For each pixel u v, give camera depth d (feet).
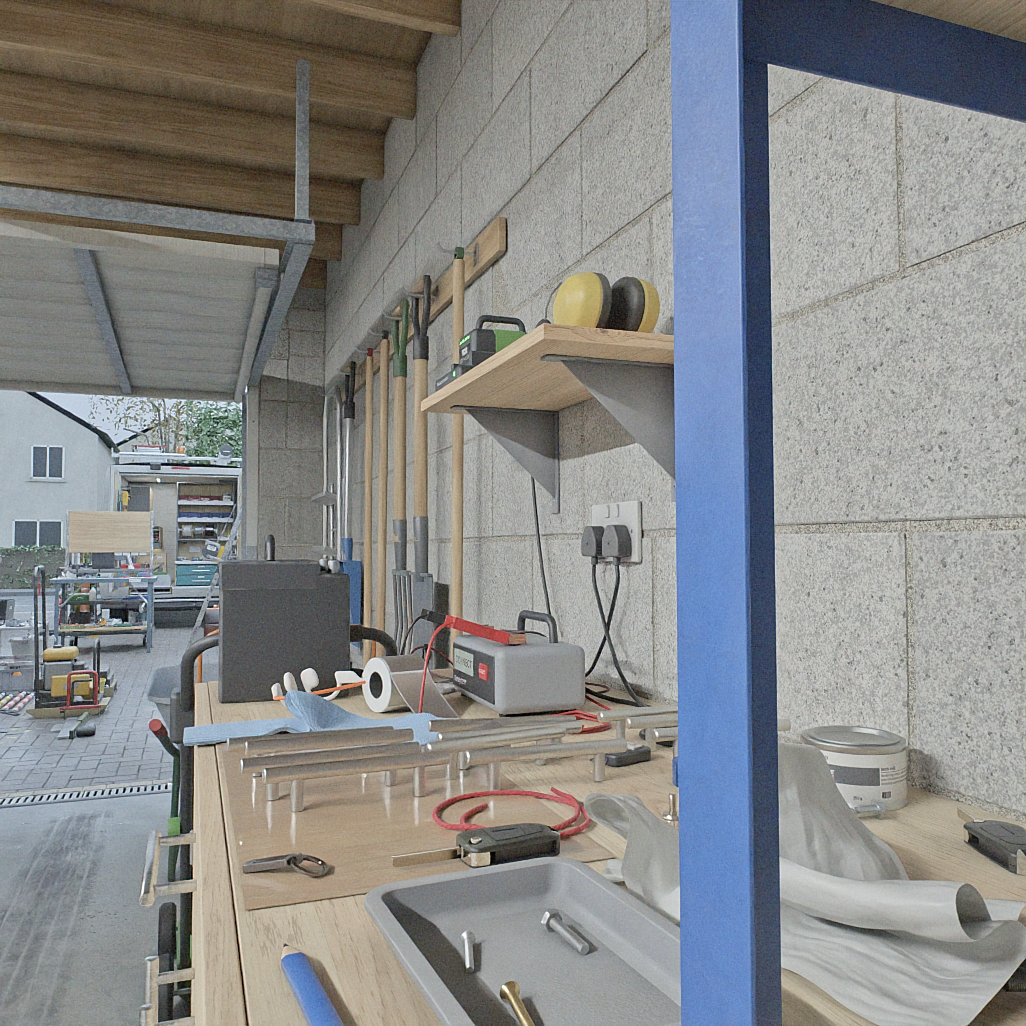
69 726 17.512
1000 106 1.022
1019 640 2.158
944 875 1.797
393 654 5.081
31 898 9.039
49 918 8.548
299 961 1.381
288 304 8.792
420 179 7.990
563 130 4.880
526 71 5.436
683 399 0.851
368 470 9.089
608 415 4.313
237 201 10.344
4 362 11.922
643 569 3.957
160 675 11.346
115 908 8.782
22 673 23.499
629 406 3.604
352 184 10.838
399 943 1.315
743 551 0.756
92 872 9.761
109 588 35.777
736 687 0.763
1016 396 2.174
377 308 9.795
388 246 9.276
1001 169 2.222
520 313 5.502
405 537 7.721
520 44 5.548
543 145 5.161
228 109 8.953
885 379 2.584
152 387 13.538
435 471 7.383
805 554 2.914
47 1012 6.814
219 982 1.372
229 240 11.684
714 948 0.790
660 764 2.723
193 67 7.469
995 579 2.223
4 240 7.479
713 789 0.794
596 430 4.440
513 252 5.653
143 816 11.799
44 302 9.505
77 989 7.168
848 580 2.720
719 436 0.792
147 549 32.398
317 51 7.849
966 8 0.973
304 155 7.225
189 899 6.110
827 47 0.935
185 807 5.438
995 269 2.235
